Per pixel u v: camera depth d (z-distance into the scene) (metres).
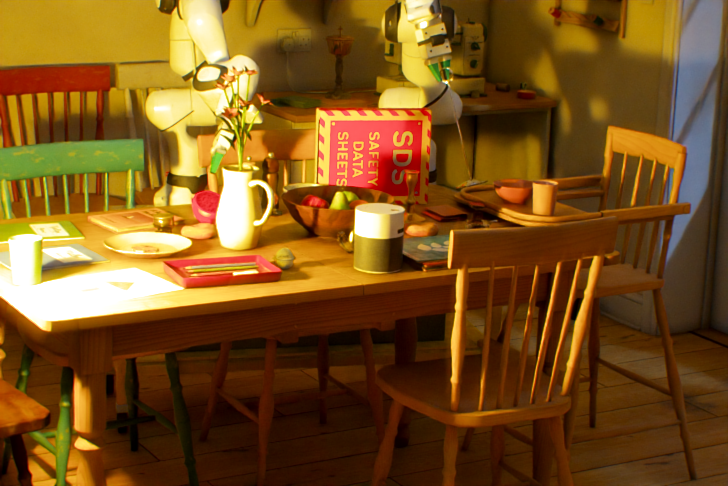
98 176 5.985
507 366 4.240
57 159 4.532
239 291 3.713
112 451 4.820
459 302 3.771
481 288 4.076
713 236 6.148
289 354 5.051
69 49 6.019
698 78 5.958
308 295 3.741
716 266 6.176
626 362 5.814
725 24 5.964
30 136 6.019
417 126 4.589
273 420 5.119
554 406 3.965
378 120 4.561
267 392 4.563
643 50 6.061
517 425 5.155
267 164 4.487
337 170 4.570
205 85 4.551
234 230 4.049
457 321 3.789
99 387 3.613
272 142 4.840
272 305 3.700
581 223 3.828
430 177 5.162
